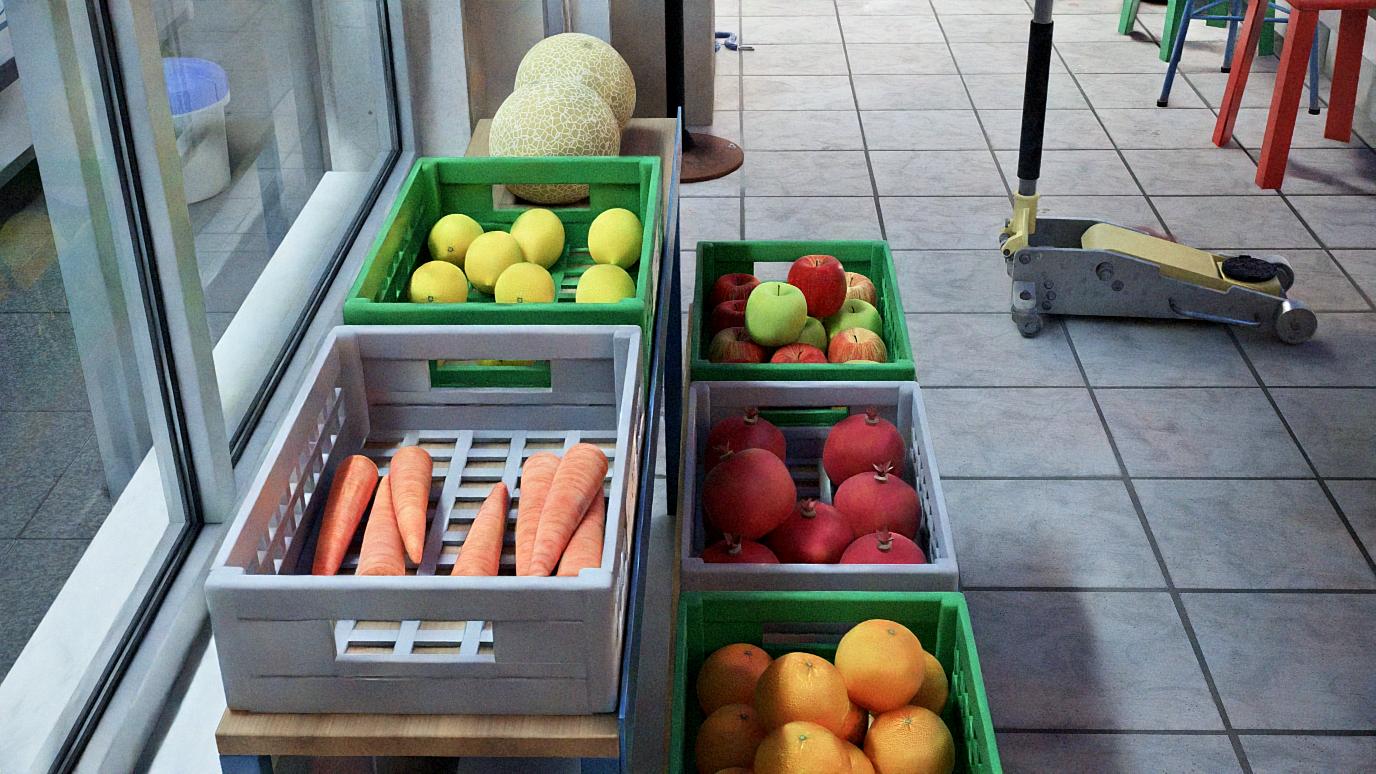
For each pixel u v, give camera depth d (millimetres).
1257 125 4060
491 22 2275
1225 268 3044
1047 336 3029
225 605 978
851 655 1291
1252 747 2009
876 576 1426
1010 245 3044
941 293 3202
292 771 1307
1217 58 4569
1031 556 2386
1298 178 3733
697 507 1692
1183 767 1977
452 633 1079
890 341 1981
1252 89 4318
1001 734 2035
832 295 1934
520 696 1005
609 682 998
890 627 1302
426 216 1640
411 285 1478
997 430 2716
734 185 3744
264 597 974
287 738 1001
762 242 2079
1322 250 3363
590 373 1294
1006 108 4210
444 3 2134
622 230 1577
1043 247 3005
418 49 2164
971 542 2421
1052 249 2996
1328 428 2706
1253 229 3471
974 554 2393
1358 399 2793
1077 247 3151
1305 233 3447
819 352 1869
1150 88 4341
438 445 1312
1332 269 3277
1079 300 3036
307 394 1184
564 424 1317
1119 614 2256
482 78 2287
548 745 997
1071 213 3562
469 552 1110
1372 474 2574
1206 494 2529
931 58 4610
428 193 1628
